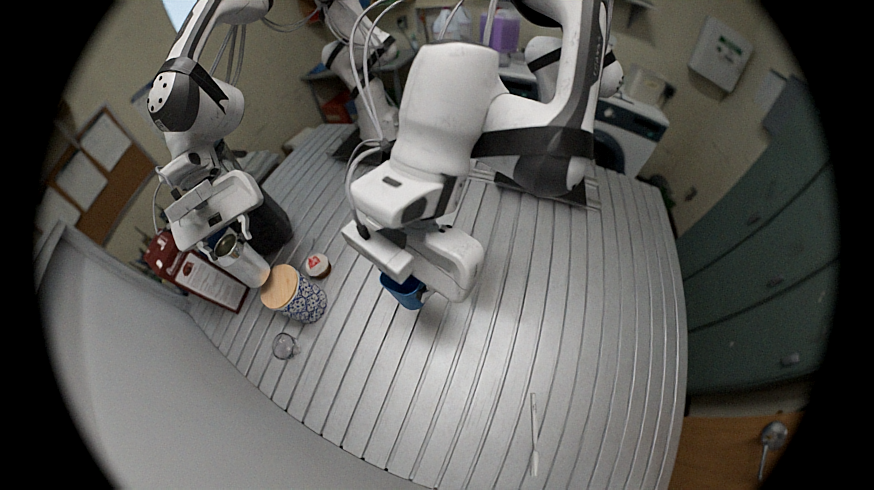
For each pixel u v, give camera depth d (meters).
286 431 0.314
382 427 0.382
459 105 0.173
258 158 1.048
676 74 0.867
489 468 0.325
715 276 0.629
